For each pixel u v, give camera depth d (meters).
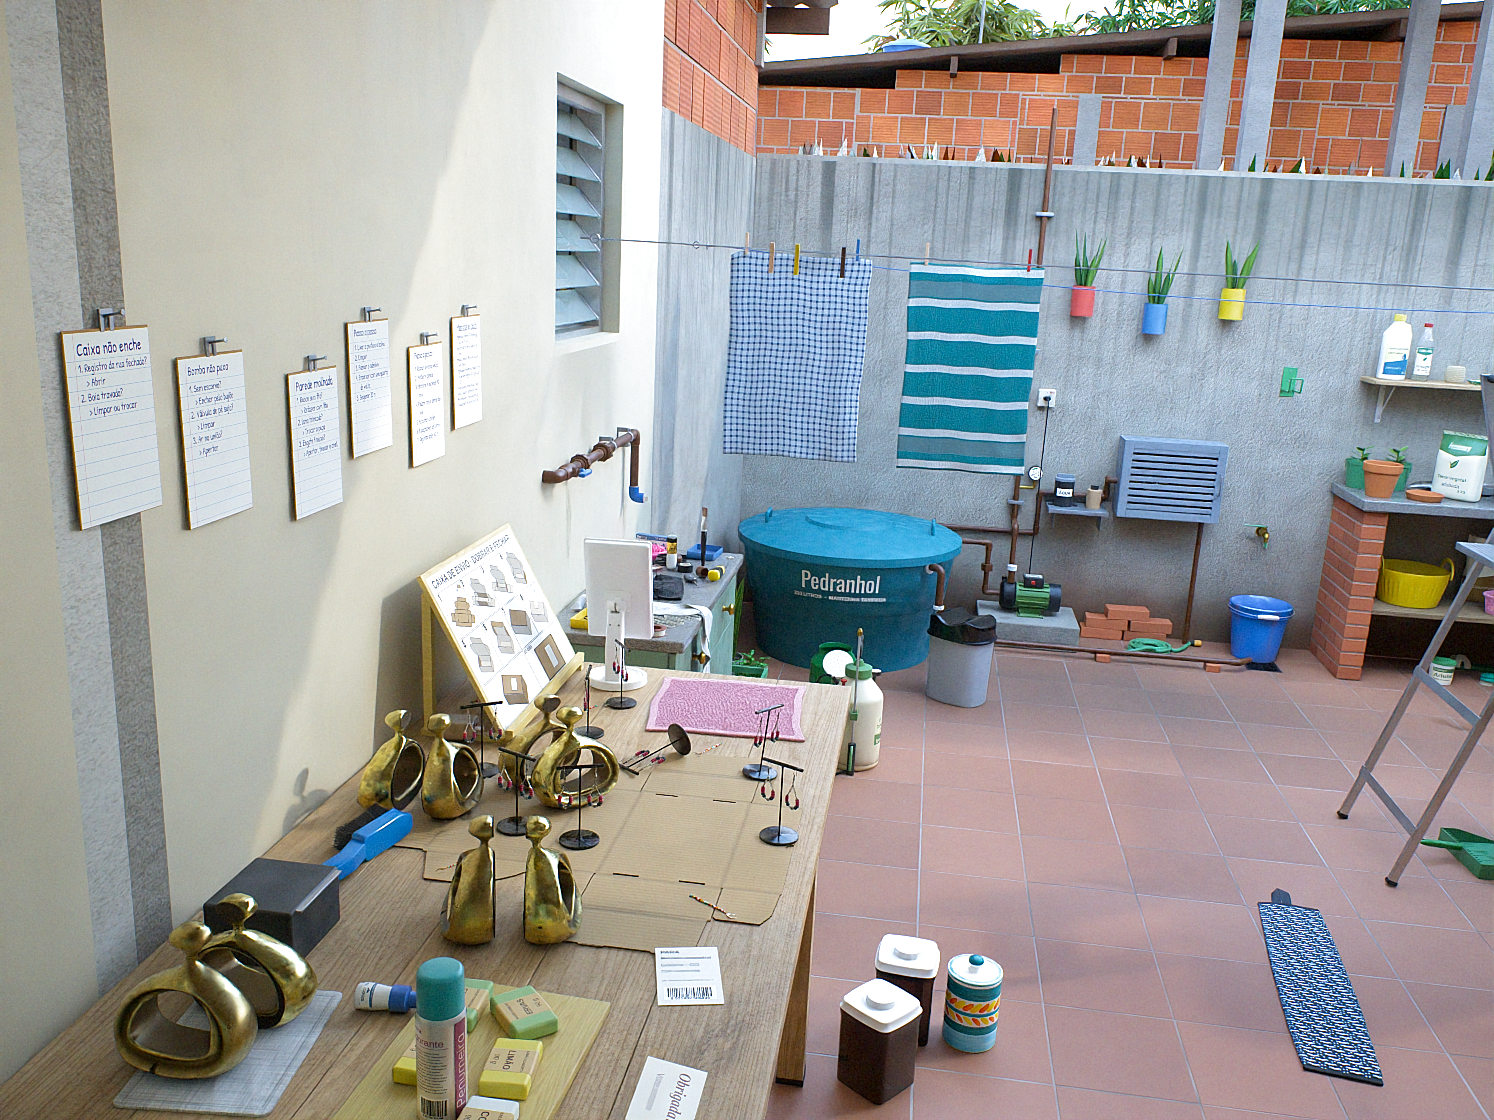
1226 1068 2.721
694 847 1.783
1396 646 5.751
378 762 1.819
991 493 5.853
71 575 1.289
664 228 3.902
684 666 3.021
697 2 4.280
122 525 1.365
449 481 2.298
